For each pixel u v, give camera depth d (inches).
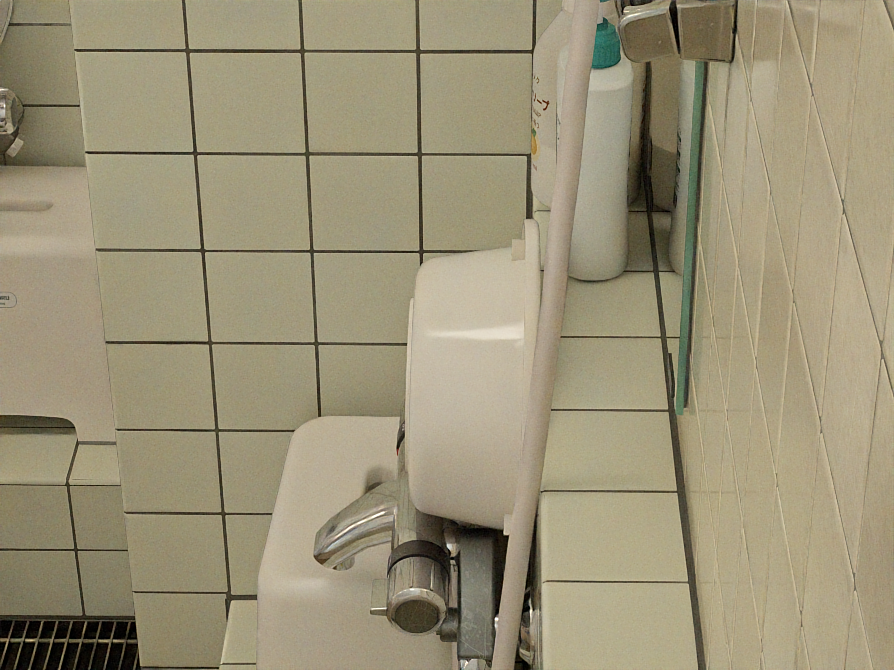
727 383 48.42
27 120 98.02
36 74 96.79
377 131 75.92
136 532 85.54
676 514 58.66
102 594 97.36
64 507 94.82
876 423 29.34
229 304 79.83
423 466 63.97
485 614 66.80
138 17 73.81
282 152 76.45
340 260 78.73
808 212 35.83
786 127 38.65
